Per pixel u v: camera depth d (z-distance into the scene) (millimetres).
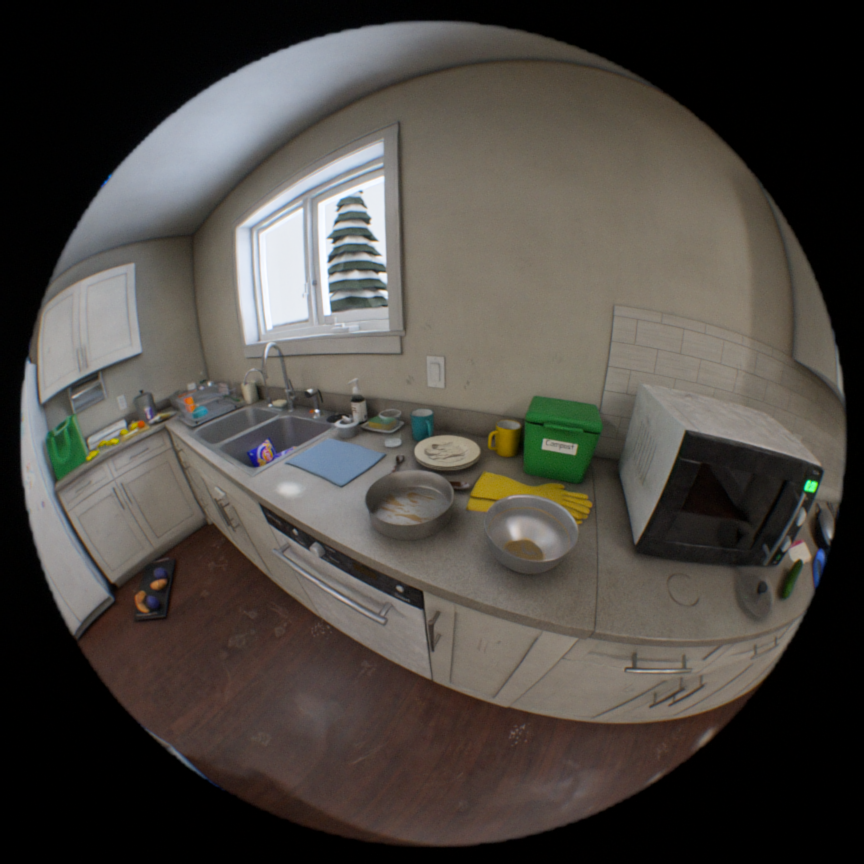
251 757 362
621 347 636
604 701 441
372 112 565
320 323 1274
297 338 1199
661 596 325
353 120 605
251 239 1228
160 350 1475
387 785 404
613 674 365
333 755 505
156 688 420
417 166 644
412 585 454
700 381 544
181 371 1702
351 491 677
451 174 622
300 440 1252
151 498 1209
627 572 393
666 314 533
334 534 534
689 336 519
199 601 1056
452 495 583
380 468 779
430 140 579
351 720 673
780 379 362
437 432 1000
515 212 610
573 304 658
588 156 427
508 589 405
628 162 378
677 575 352
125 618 688
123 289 871
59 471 515
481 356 852
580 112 339
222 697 599
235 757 318
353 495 661
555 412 636
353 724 657
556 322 702
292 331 1352
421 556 483
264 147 709
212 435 1205
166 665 596
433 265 790
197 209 1029
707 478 547
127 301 936
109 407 1120
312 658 921
